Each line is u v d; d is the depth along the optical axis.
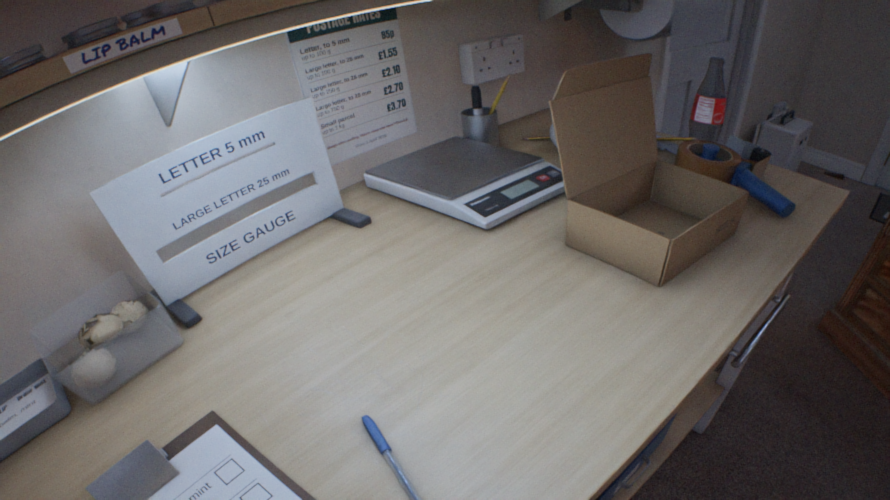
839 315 1.514
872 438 1.314
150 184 0.501
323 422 0.478
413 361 0.518
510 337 0.527
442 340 0.534
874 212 2.147
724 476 1.307
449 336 0.537
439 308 0.568
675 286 0.559
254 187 0.603
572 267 0.596
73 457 0.482
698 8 0.785
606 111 0.527
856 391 1.434
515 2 0.754
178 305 0.614
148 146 0.543
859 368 1.488
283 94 0.621
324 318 0.579
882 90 1.924
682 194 0.642
